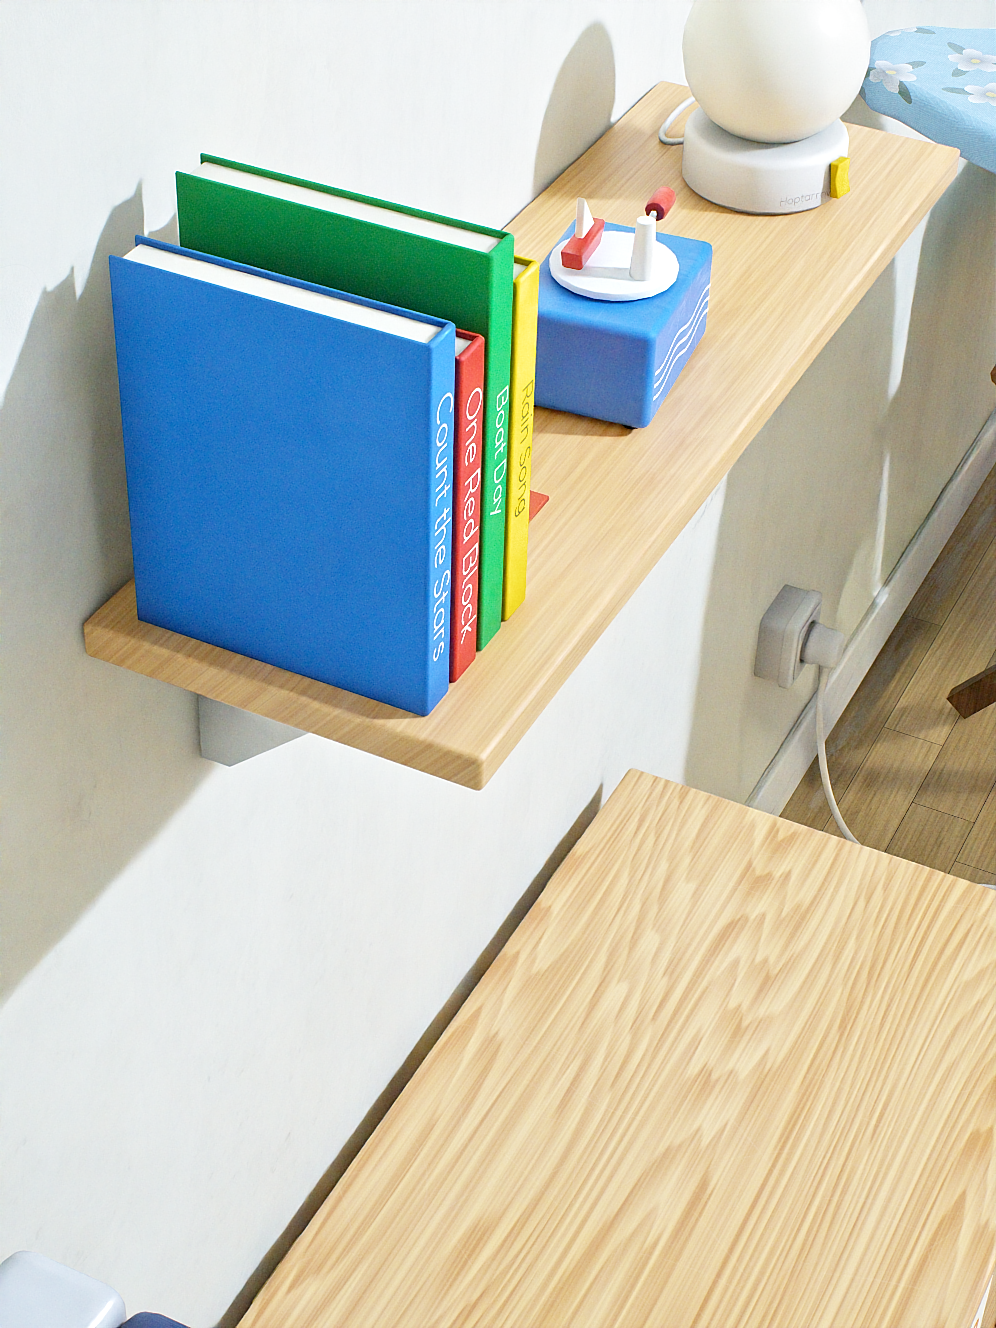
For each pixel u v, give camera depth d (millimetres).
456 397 992
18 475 1032
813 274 1393
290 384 993
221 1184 1481
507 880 1819
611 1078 1688
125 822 1220
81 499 1086
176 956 1323
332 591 1048
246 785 1339
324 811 1453
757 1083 1688
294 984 1492
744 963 1780
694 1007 1744
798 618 2288
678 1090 1681
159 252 1008
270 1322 1519
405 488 996
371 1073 1670
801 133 1422
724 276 1389
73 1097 1259
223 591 1080
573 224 1303
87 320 1045
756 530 2177
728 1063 1702
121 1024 1285
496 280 988
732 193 1442
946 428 2826
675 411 1272
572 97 1473
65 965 1207
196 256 1004
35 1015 1193
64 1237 1300
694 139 1450
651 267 1240
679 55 1623
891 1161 1636
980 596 2896
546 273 1259
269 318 978
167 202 1077
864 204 1464
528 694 1082
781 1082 1689
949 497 2907
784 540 2282
